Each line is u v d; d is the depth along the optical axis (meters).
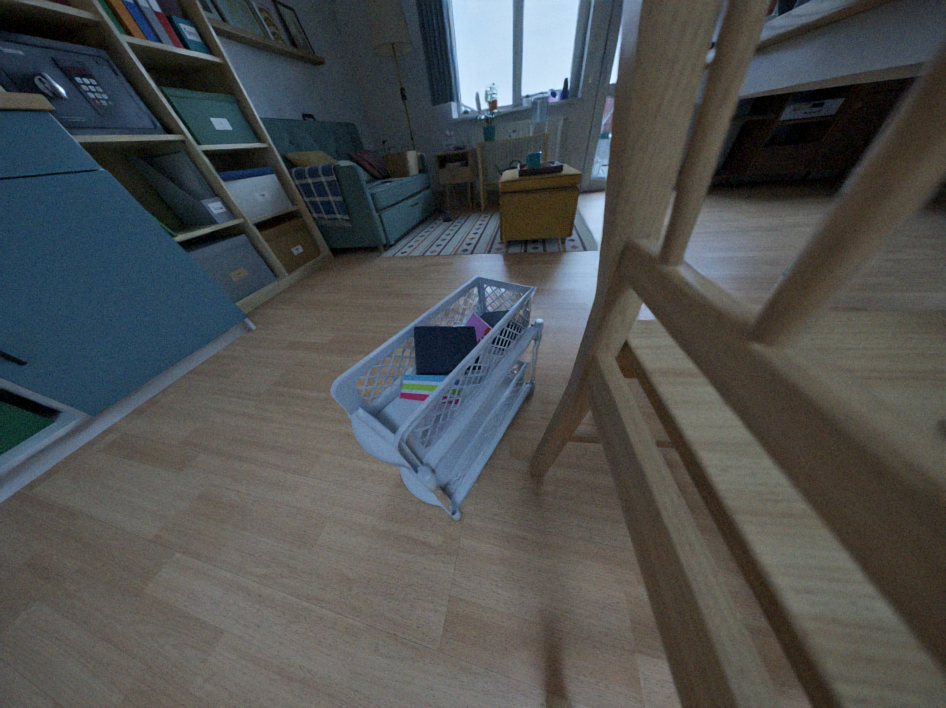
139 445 0.720
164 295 0.868
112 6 0.847
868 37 0.323
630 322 0.216
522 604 0.393
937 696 0.079
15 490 0.641
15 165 0.595
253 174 1.341
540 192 1.402
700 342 0.103
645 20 0.103
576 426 0.362
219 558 0.483
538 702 0.322
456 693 0.334
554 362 0.801
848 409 0.060
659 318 0.131
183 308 0.919
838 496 0.059
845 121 1.757
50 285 0.652
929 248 1.099
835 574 0.103
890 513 0.051
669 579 0.133
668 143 0.130
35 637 0.418
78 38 0.870
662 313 0.128
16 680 0.381
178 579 0.463
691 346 0.108
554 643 0.359
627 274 0.165
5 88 0.685
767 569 0.107
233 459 0.651
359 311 1.212
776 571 0.106
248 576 0.457
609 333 0.228
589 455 0.562
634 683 0.325
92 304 0.720
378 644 0.376
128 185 1.099
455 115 2.589
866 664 0.085
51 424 0.710
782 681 0.313
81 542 0.530
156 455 0.686
